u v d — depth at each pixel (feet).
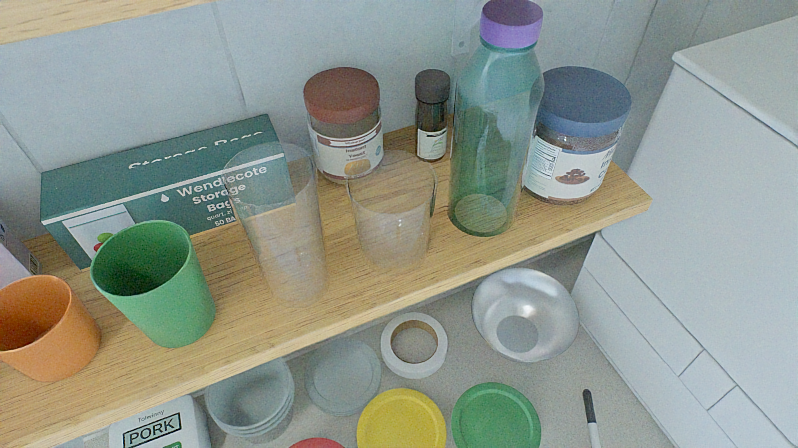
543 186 1.685
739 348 1.890
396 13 1.673
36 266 1.563
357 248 1.642
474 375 2.704
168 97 1.548
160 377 1.364
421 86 1.662
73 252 1.523
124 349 1.418
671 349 2.237
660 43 2.345
